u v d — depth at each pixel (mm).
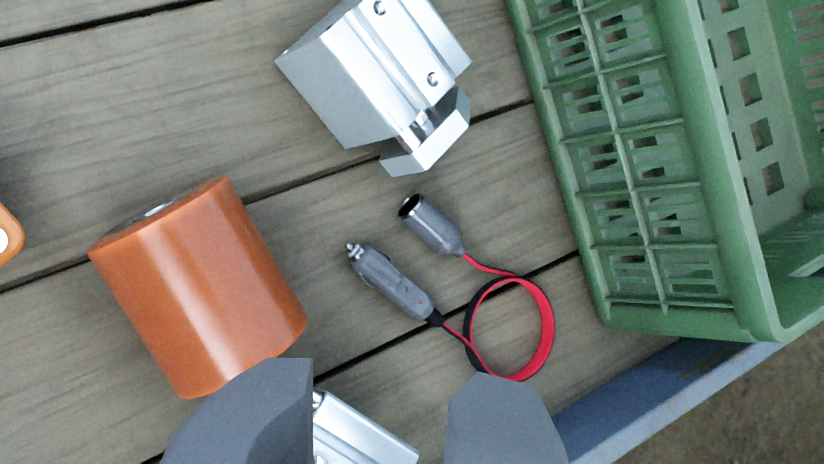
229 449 174
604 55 590
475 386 213
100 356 501
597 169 638
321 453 481
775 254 713
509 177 655
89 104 500
